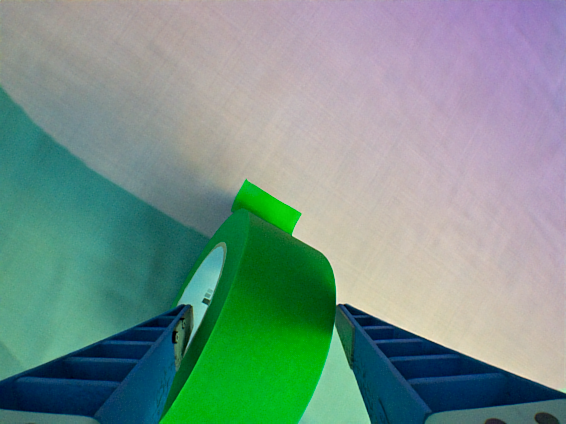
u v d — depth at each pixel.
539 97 0.302
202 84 0.225
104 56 0.208
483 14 0.276
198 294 0.217
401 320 0.287
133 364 0.089
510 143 0.297
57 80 0.203
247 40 0.230
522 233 0.313
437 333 0.298
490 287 0.309
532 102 0.300
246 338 0.126
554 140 0.312
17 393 0.075
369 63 0.254
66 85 0.204
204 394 0.120
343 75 0.250
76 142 0.210
